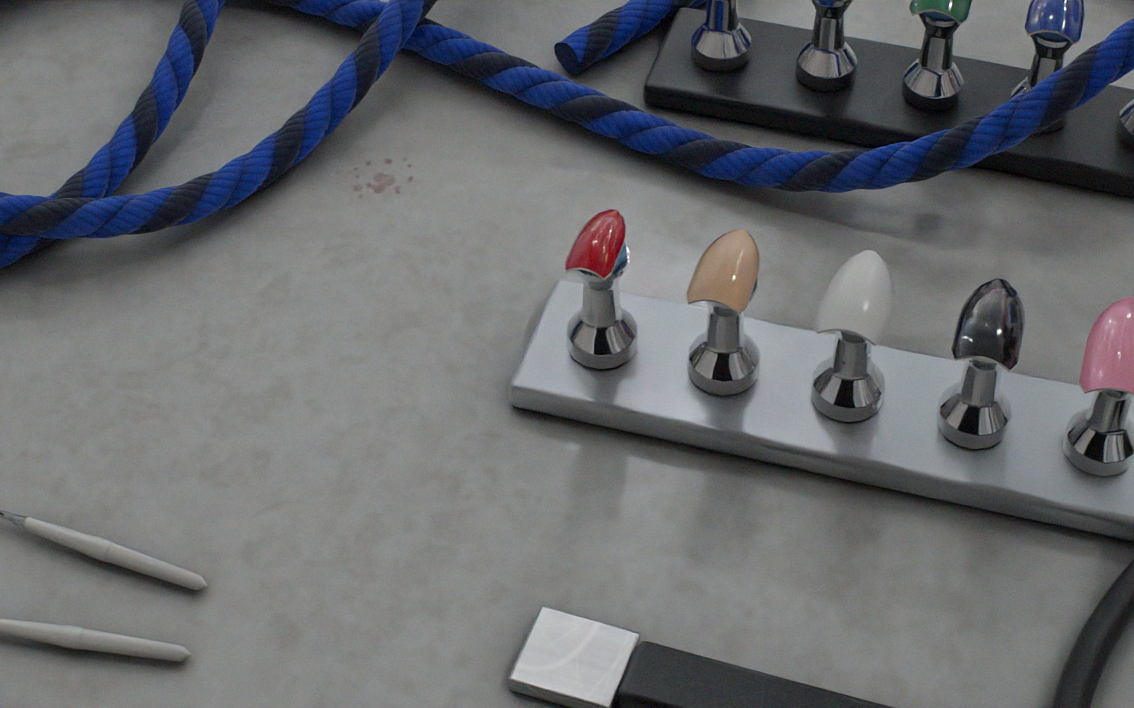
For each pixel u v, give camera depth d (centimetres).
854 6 48.6
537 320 41.4
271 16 49.1
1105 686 34.6
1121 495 36.7
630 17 47.0
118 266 43.0
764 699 34.0
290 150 44.3
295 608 36.5
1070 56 47.0
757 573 36.7
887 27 48.0
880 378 38.2
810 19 48.3
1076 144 43.7
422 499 38.2
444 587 36.7
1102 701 34.4
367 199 44.2
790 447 37.9
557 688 34.6
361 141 45.6
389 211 43.9
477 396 40.0
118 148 44.2
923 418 38.3
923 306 41.3
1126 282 41.6
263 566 37.2
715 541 37.2
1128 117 43.4
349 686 35.2
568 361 39.6
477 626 36.1
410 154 45.2
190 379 40.6
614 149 45.1
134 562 36.8
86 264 43.1
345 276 42.5
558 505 38.0
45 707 35.0
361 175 44.8
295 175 44.9
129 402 40.2
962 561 36.7
